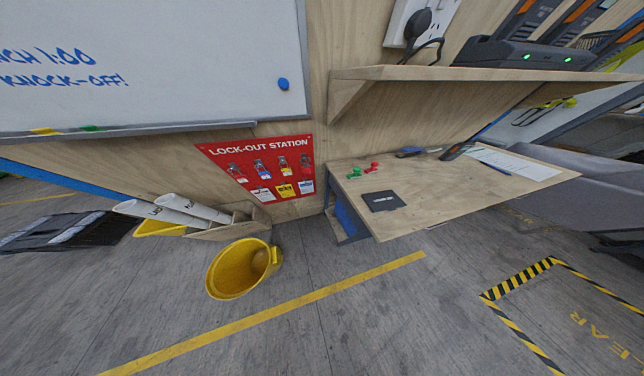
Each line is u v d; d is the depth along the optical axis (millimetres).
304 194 742
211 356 598
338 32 225
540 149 1067
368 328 668
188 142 317
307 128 376
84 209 1249
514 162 544
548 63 235
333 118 319
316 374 564
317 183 688
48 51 162
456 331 662
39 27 148
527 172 486
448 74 173
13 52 156
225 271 656
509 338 646
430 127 534
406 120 460
